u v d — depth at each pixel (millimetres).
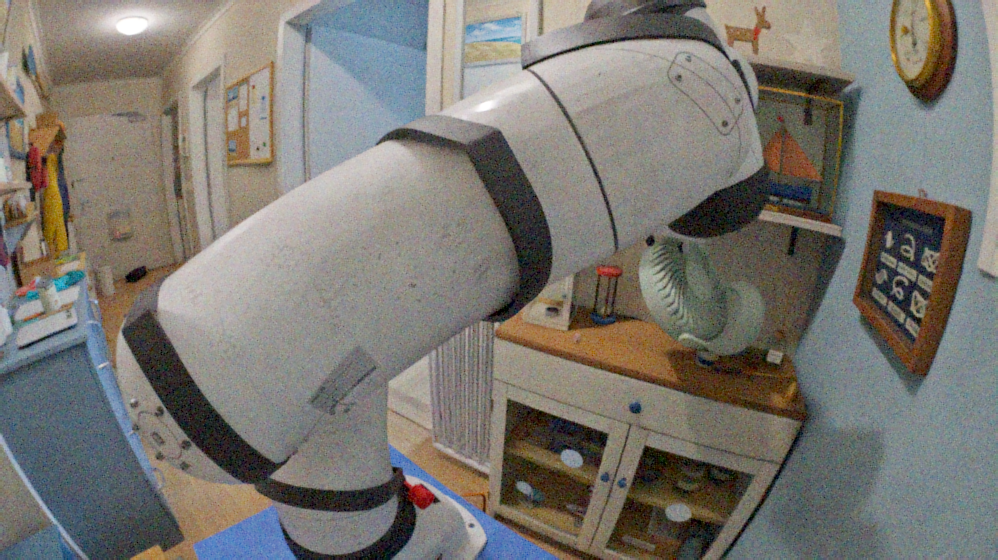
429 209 151
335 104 2018
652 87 141
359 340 150
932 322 230
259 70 1781
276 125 1782
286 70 1682
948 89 192
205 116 2791
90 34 1456
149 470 930
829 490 395
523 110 150
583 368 853
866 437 344
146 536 755
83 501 574
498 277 166
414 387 2022
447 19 1110
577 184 149
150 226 3605
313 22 1830
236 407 114
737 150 155
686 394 730
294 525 227
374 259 148
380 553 257
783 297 807
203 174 2913
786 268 788
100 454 655
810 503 442
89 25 1328
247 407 117
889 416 301
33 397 478
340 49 1927
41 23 912
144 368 96
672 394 748
